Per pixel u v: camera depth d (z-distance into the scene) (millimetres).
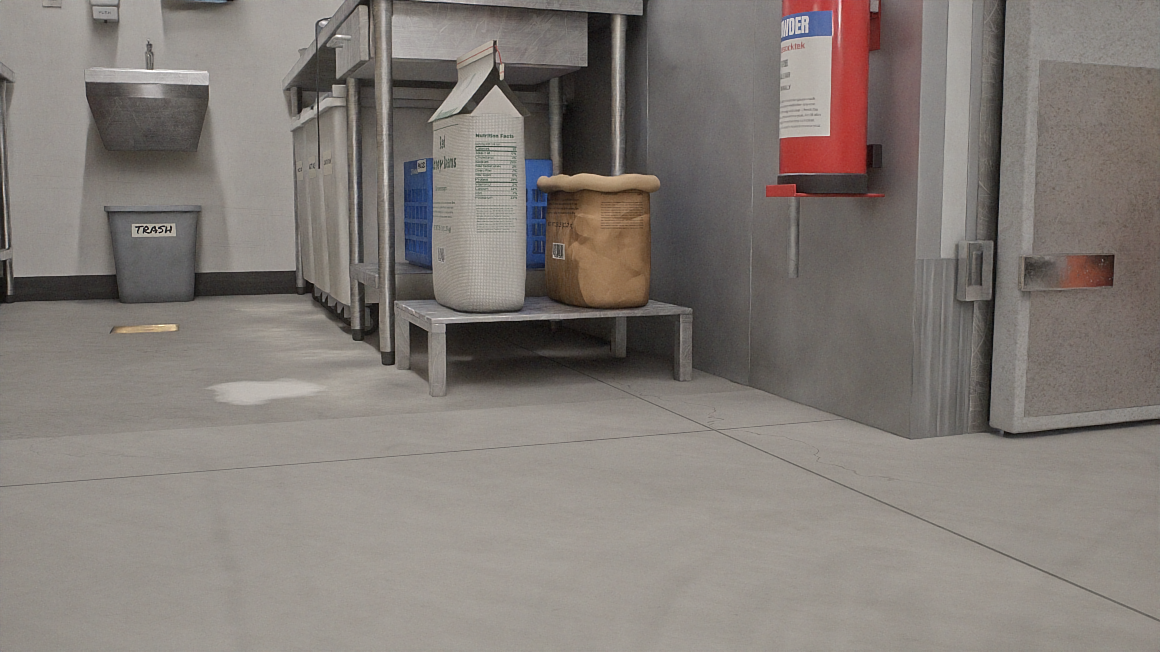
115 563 1137
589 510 1347
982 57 1720
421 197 2725
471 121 2146
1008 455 1635
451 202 2211
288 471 1536
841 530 1262
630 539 1230
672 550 1191
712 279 2390
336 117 2970
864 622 983
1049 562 1144
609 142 2936
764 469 1554
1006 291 1732
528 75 2824
